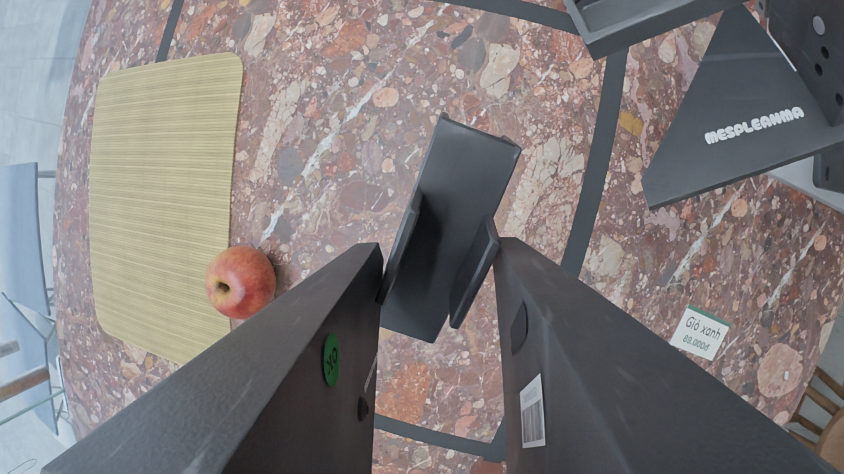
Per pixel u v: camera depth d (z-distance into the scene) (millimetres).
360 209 345
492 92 315
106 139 389
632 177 302
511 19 303
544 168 315
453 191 104
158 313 399
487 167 101
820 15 54
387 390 361
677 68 280
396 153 334
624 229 308
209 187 366
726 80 95
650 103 290
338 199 347
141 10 365
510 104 313
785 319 281
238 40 347
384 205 341
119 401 446
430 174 103
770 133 82
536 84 307
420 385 355
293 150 349
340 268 86
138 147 379
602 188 308
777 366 286
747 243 284
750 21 89
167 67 362
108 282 413
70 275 435
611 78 294
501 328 96
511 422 76
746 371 295
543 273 73
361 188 343
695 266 298
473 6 307
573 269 320
